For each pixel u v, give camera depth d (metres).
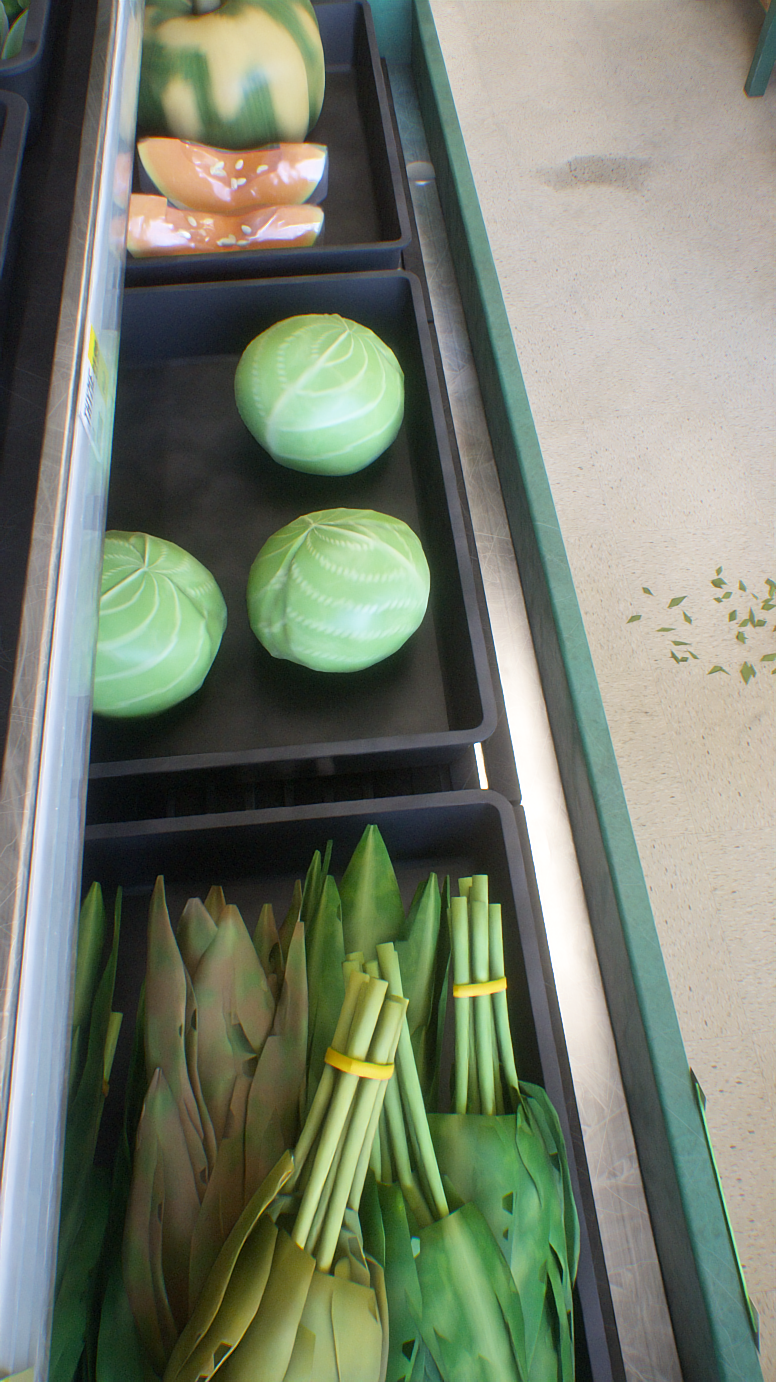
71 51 0.646
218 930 0.487
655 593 1.712
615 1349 0.574
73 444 0.417
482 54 2.671
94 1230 0.558
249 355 0.850
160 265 0.974
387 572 0.721
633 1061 0.632
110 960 0.605
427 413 0.881
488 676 0.719
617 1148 0.641
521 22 2.764
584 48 2.689
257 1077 0.468
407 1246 0.418
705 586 1.720
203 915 0.490
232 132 1.116
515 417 0.872
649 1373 0.577
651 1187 0.614
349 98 1.278
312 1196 0.403
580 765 0.713
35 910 0.314
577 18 2.777
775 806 1.501
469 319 1.044
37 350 0.492
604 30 2.741
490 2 2.825
